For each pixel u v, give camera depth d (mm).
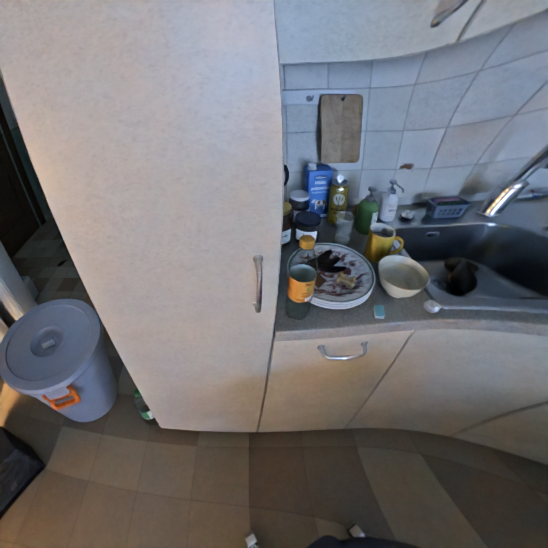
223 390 876
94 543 908
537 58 673
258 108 385
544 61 676
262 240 517
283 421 993
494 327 522
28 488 1087
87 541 915
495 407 735
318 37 476
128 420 1344
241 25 320
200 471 1074
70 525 960
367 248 751
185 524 911
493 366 627
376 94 764
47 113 436
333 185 853
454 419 826
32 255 2916
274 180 446
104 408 1345
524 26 645
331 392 817
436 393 750
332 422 968
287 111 869
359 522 841
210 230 523
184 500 981
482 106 731
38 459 1157
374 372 723
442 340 601
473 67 686
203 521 910
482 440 871
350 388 791
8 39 365
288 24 474
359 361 697
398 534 820
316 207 955
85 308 1334
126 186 497
